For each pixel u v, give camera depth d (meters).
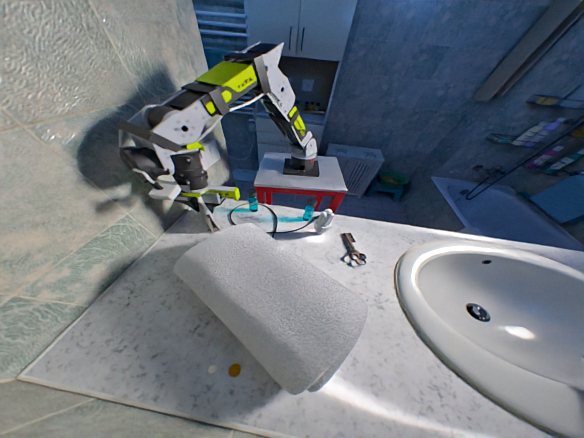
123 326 0.327
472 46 1.150
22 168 0.224
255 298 0.282
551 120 1.164
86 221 0.307
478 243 0.534
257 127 1.523
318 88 1.469
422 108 1.476
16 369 0.269
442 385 0.298
